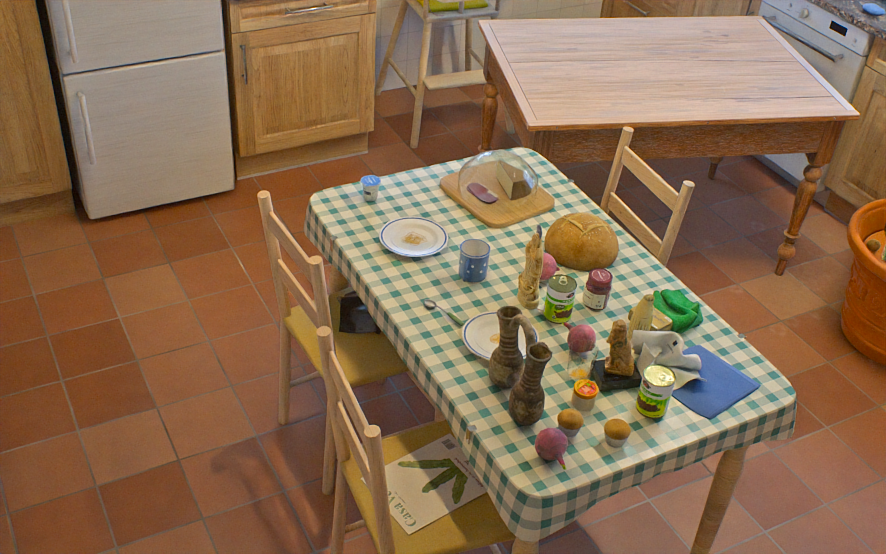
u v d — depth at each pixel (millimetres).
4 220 4029
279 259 2874
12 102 3703
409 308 2628
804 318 3898
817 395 3558
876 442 3393
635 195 4521
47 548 2858
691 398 2419
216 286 3829
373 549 2924
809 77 3826
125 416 3275
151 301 3736
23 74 3669
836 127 3663
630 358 2404
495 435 2291
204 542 2907
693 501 3141
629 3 5219
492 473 2253
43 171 3922
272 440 3232
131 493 3030
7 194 3901
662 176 4665
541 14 5349
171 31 3745
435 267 2775
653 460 2271
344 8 4107
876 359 3706
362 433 2178
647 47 3949
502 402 2376
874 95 4059
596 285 2616
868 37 3981
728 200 4536
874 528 3101
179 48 3798
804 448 3350
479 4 4614
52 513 2954
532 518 2183
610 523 3053
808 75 3840
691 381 2468
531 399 2261
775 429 2459
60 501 2990
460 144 4780
